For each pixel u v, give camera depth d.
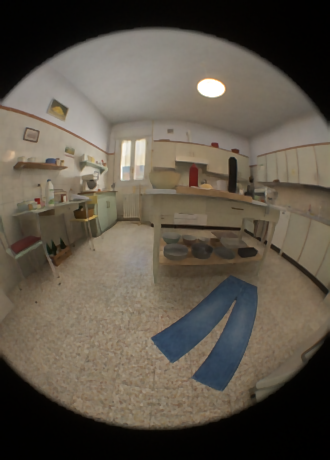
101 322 0.560
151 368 0.293
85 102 1.010
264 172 1.708
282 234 1.211
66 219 1.540
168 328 0.565
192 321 0.604
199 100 1.271
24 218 0.594
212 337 0.456
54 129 0.767
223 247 1.173
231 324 0.508
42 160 0.814
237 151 2.169
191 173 0.823
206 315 0.636
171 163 2.420
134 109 1.753
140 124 2.350
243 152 2.357
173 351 0.399
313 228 0.526
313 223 0.525
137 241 1.930
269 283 0.776
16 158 0.404
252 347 0.270
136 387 0.162
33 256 0.853
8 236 0.489
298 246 0.818
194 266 1.270
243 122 1.511
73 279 0.912
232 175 0.659
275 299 0.553
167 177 0.686
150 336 0.509
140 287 0.952
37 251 0.931
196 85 0.838
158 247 0.883
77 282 0.888
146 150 2.623
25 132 0.342
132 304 0.762
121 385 0.160
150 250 1.644
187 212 0.775
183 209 0.770
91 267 1.156
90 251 1.502
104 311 0.657
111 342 0.430
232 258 0.946
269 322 0.380
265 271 0.982
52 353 0.182
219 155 2.240
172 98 1.345
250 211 0.729
